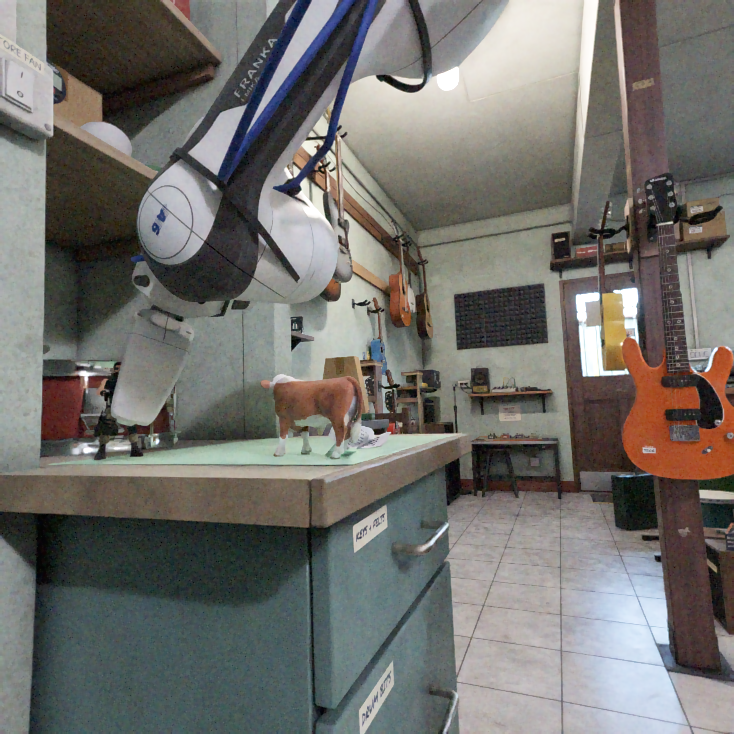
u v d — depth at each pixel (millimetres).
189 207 317
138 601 428
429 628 596
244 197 318
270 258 360
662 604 2038
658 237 1525
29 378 469
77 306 1076
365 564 425
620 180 4412
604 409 4610
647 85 1709
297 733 363
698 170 4295
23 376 464
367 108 3219
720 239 4167
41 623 470
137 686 421
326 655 360
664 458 1481
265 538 385
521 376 4903
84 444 639
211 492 331
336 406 414
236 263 330
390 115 3304
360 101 3145
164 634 415
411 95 3106
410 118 3346
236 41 958
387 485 404
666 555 1593
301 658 366
